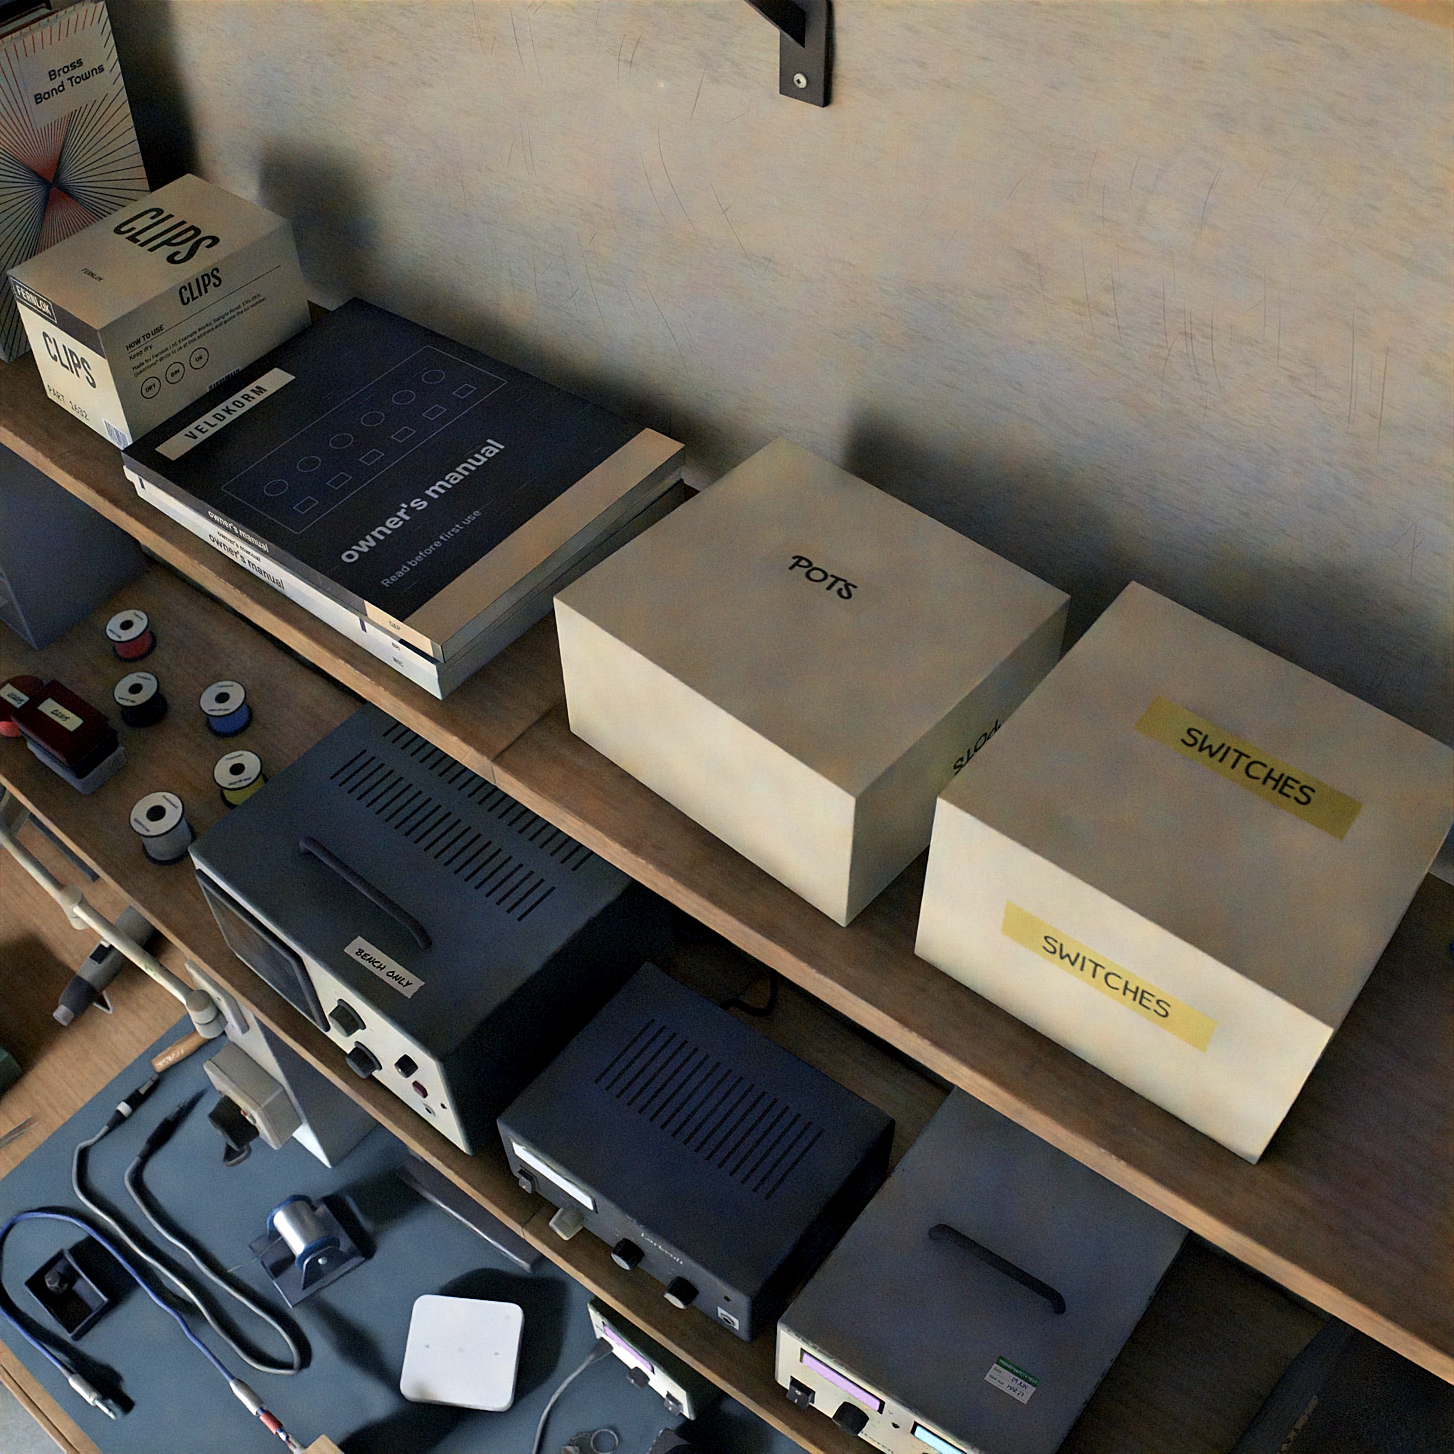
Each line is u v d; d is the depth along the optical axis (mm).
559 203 915
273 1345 1460
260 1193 1578
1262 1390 1042
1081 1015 670
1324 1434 744
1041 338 748
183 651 1577
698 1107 1113
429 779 1243
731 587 760
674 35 774
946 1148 1050
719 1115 1109
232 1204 1568
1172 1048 639
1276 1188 642
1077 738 665
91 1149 1607
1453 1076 675
